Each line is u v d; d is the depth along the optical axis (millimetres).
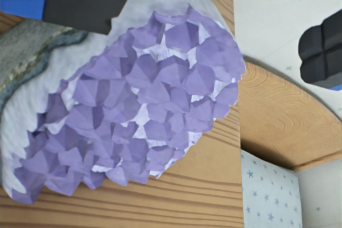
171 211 190
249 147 958
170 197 192
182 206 197
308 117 799
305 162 1137
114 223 160
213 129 244
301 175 1211
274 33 568
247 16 525
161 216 183
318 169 1165
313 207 1138
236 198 241
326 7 520
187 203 201
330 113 806
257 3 501
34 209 135
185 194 202
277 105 728
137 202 174
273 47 603
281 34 572
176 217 191
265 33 566
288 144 960
